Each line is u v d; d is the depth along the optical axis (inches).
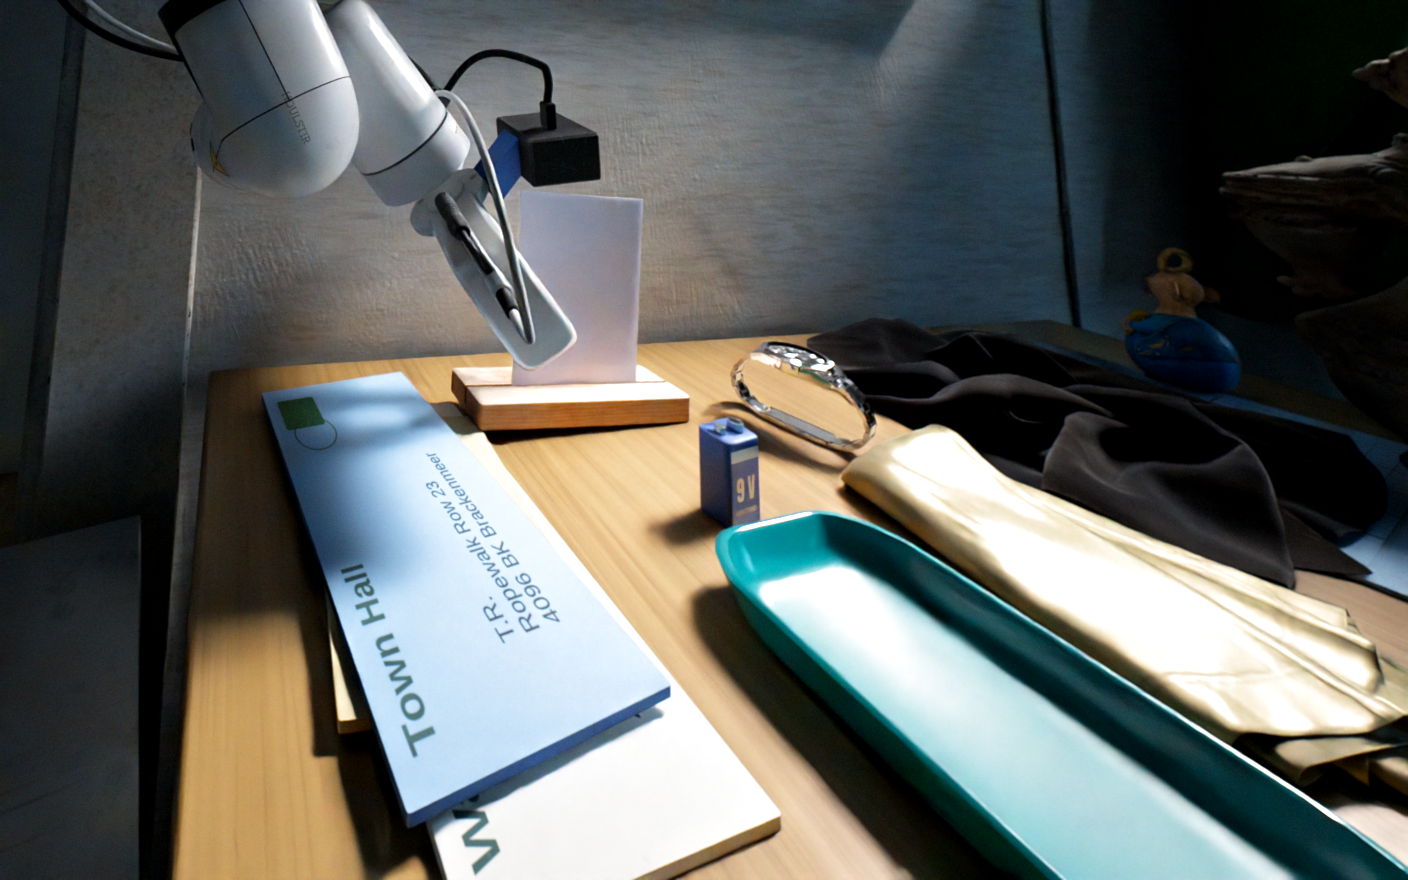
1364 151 23.18
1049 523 10.28
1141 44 28.04
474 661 7.47
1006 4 26.01
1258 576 10.07
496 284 9.63
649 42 21.16
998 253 24.31
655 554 9.97
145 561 15.02
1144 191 26.98
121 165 15.86
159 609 14.99
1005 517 10.28
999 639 8.24
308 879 5.61
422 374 16.17
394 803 6.25
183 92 16.46
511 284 10.36
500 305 9.36
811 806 6.41
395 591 8.47
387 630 7.84
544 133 13.10
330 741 6.82
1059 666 7.71
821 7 23.34
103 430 15.10
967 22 25.29
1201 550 10.47
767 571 9.35
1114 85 27.24
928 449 12.01
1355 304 14.03
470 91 19.24
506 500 10.55
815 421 14.67
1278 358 28.11
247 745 6.74
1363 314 13.73
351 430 12.55
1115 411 13.69
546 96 13.38
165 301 15.78
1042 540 9.74
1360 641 8.04
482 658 7.51
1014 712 7.39
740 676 7.86
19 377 52.70
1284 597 9.41
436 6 19.26
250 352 16.73
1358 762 6.88
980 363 15.82
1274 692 7.52
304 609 8.56
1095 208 26.05
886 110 23.62
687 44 21.56
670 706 7.29
